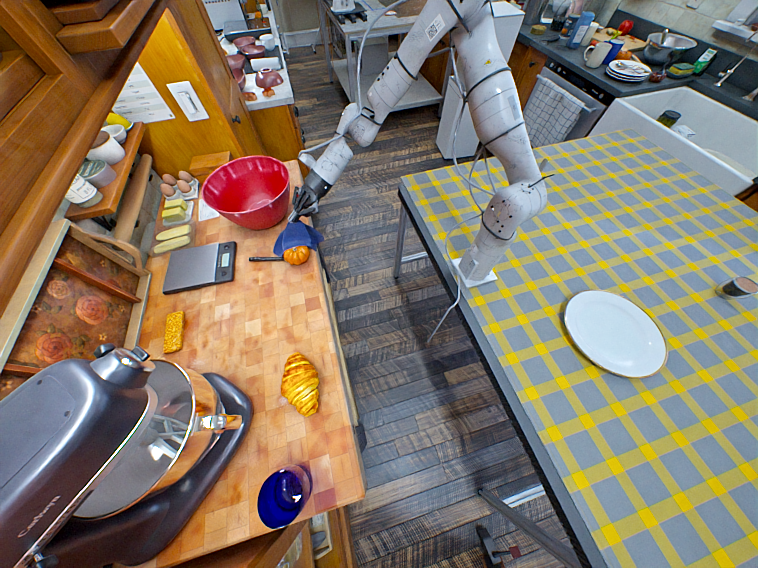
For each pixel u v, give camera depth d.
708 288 0.770
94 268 0.638
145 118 0.851
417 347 1.556
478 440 1.299
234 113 1.060
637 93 1.336
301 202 0.713
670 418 0.597
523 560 1.071
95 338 0.597
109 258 0.687
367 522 1.149
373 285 1.792
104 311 0.636
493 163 1.112
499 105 0.480
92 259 0.639
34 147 0.254
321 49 4.115
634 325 0.708
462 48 0.517
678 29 1.453
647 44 1.419
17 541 0.260
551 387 0.641
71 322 0.554
